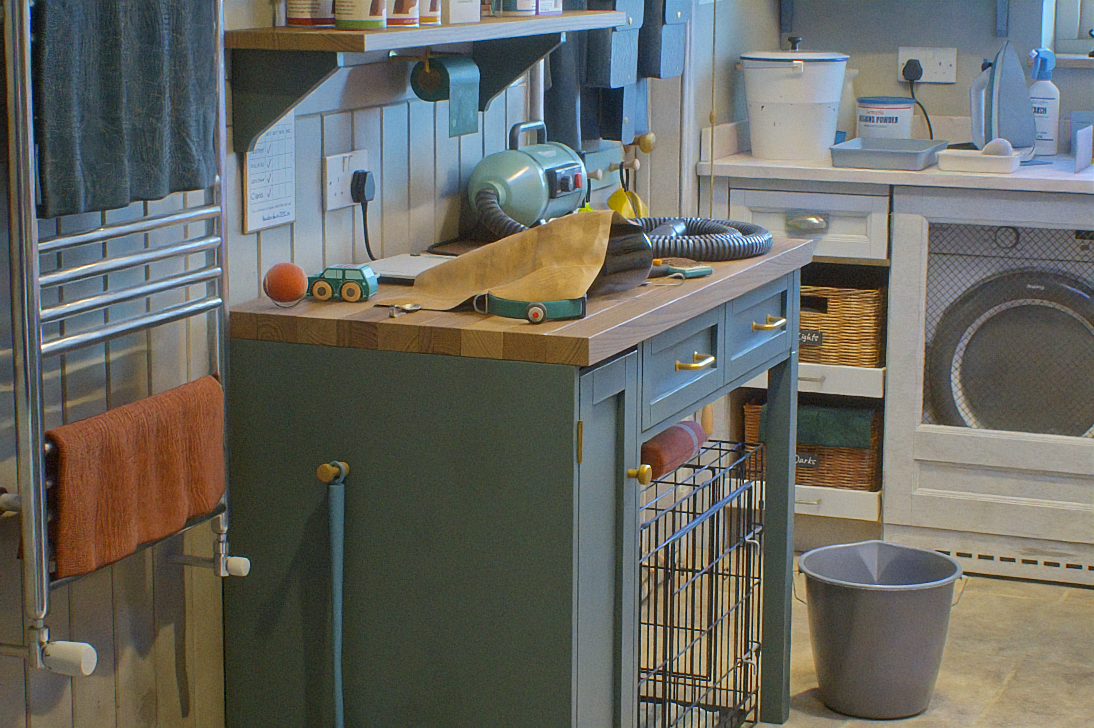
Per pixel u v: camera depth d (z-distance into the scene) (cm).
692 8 522.6
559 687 328.8
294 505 340.0
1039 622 499.0
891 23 584.0
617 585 345.2
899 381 531.5
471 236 423.2
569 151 425.0
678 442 402.3
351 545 337.6
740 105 567.8
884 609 428.0
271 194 351.0
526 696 331.0
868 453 542.0
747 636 421.7
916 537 536.8
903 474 534.8
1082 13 585.3
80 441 289.1
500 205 403.0
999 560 530.4
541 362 321.5
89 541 291.5
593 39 463.7
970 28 576.9
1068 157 556.1
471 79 392.9
